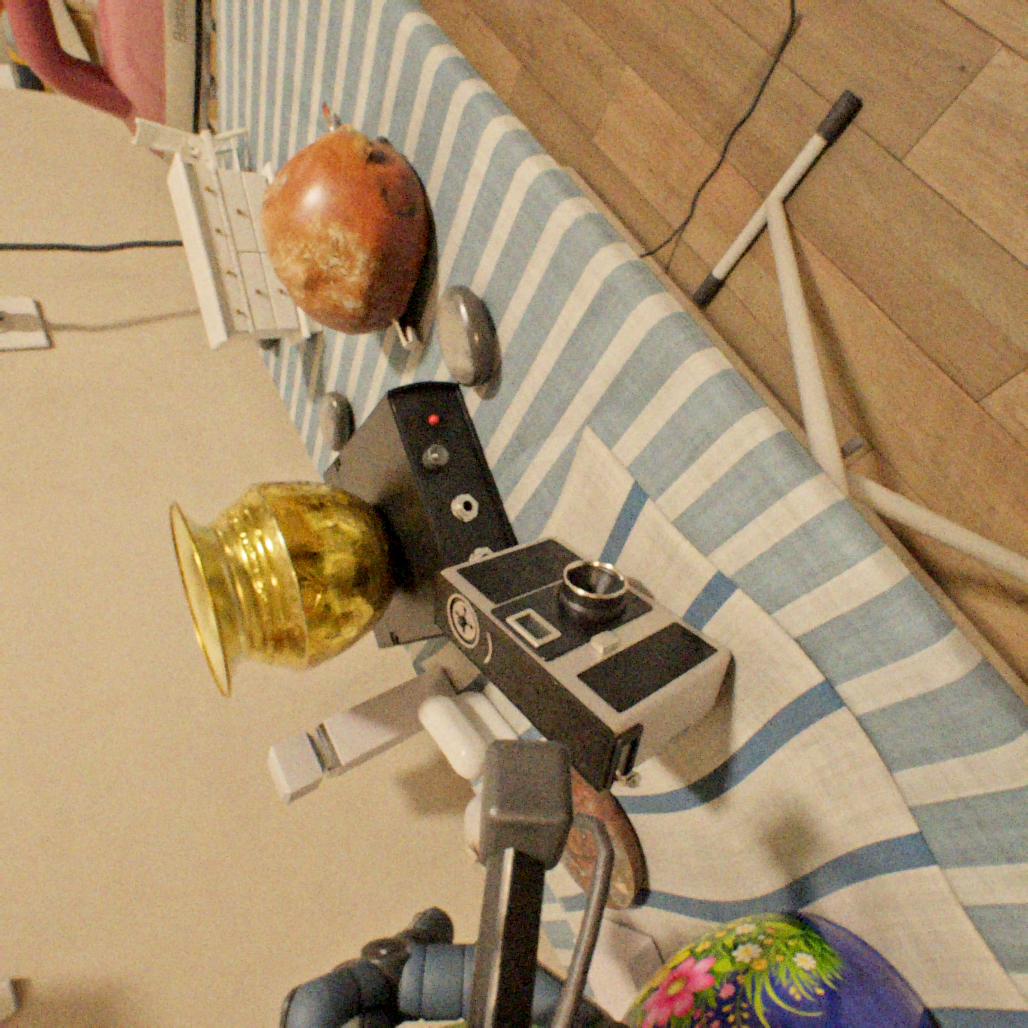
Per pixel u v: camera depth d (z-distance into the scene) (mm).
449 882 445
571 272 239
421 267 326
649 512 237
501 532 316
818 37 890
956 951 182
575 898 363
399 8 288
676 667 207
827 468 528
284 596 273
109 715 418
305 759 359
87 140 745
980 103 767
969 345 837
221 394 610
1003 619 887
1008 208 770
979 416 848
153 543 497
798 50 914
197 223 396
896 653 175
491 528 313
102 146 750
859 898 205
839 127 881
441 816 468
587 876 321
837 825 204
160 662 449
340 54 337
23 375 535
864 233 904
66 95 537
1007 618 883
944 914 182
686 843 269
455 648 409
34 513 473
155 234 701
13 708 399
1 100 723
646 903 306
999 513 858
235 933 381
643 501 238
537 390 274
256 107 452
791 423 1054
